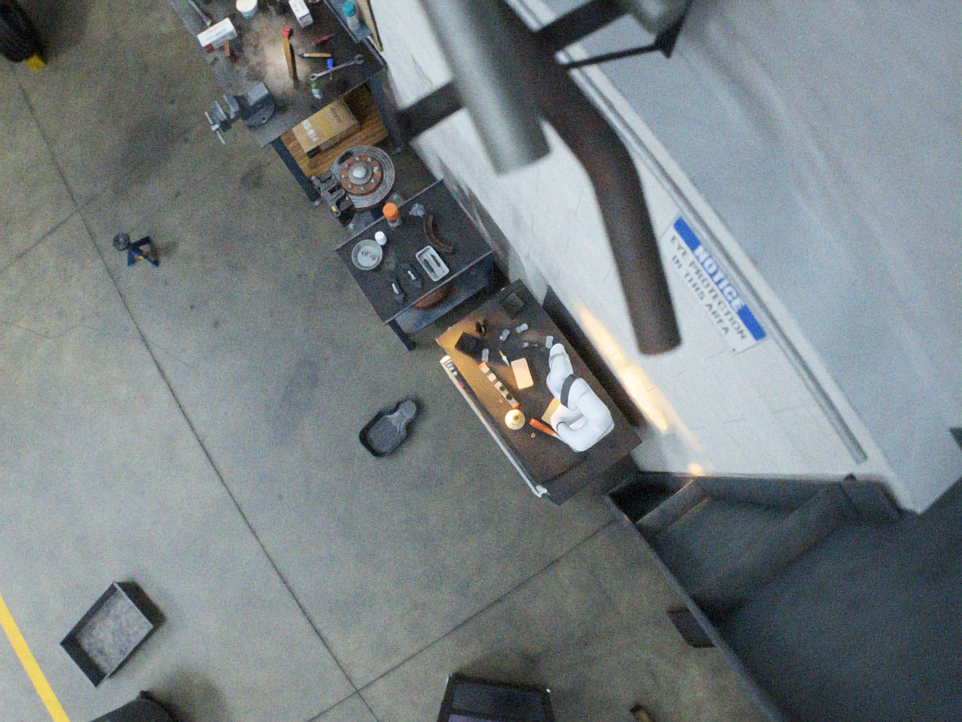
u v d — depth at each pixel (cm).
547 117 94.4
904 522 123.8
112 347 401.4
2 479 391.0
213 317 402.7
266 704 370.5
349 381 395.8
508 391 293.8
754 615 134.5
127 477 390.1
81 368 400.0
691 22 125.1
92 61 431.0
